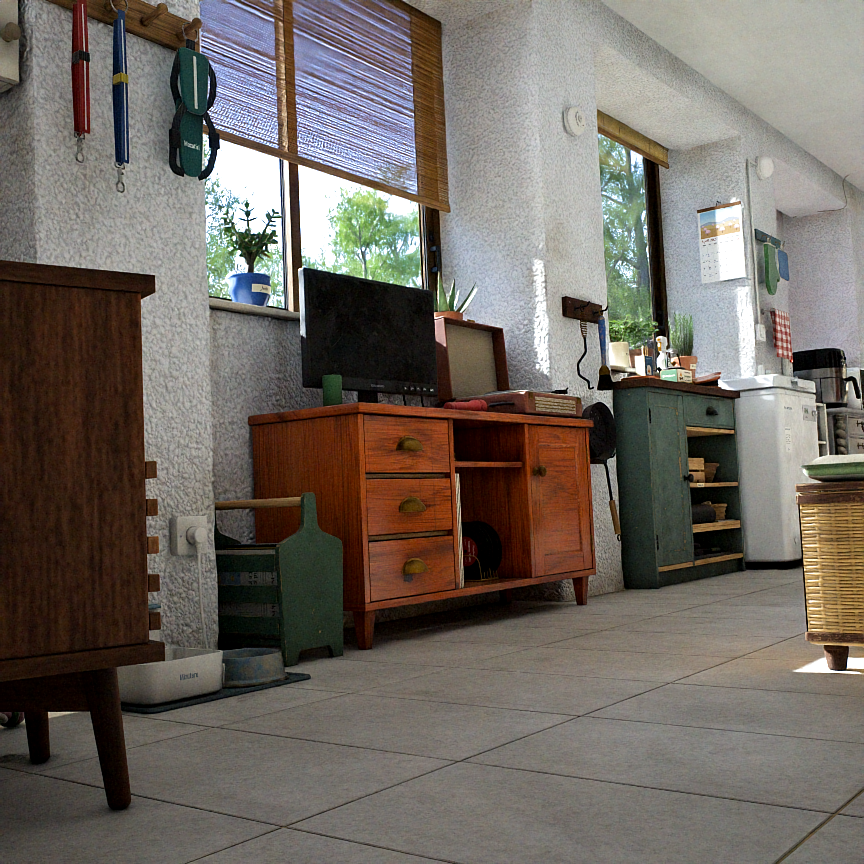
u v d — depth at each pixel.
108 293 1.256
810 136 5.956
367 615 2.604
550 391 3.534
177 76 2.372
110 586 1.228
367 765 1.433
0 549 1.160
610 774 1.329
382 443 2.673
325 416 2.662
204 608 2.391
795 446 4.764
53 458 1.202
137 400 1.266
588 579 3.781
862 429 5.662
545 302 3.716
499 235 3.845
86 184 2.231
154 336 2.341
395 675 2.190
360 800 1.262
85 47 2.176
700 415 4.385
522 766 1.389
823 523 2.005
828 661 2.018
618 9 4.302
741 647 2.365
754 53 4.795
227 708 1.901
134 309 1.274
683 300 5.529
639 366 4.583
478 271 3.897
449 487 2.883
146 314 2.328
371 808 1.227
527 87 3.789
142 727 1.763
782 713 1.647
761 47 4.733
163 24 2.407
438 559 2.819
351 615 3.123
